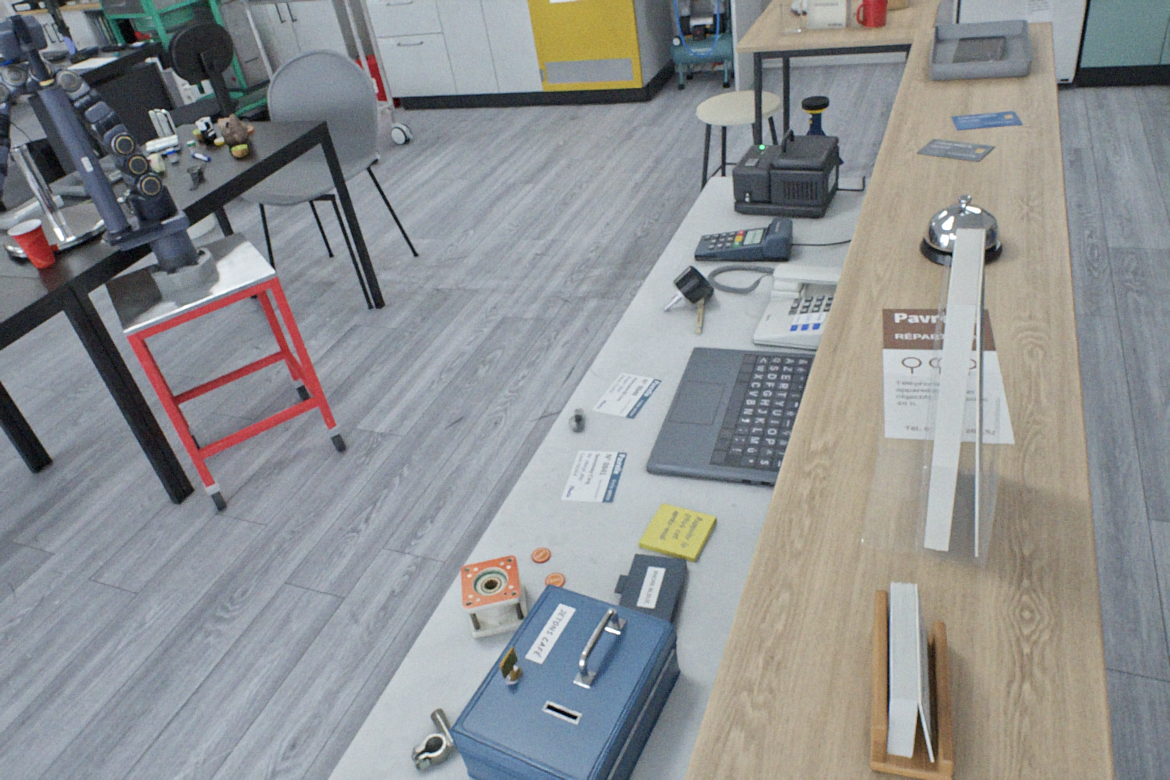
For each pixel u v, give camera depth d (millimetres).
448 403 2742
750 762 527
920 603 543
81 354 3449
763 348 1420
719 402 1295
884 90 4385
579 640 907
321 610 2108
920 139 1244
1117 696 1605
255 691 1941
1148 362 2354
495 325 3095
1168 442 2102
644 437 1283
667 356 1447
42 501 2672
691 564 1068
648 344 1486
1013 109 1278
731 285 1602
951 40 1575
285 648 2029
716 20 4683
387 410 2767
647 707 865
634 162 4144
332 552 2269
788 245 1624
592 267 3335
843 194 1835
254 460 2664
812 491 706
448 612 1069
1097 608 575
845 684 560
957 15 4122
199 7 5452
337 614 2089
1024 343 819
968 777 499
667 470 1199
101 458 2814
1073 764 495
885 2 2735
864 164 3697
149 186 2169
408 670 1007
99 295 3900
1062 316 843
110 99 4601
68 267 2229
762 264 1647
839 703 549
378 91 5475
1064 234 967
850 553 647
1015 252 953
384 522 2332
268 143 2839
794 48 2797
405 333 3155
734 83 4866
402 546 2244
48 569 2403
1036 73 1381
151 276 2401
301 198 3131
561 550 1123
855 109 4237
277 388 2988
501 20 4843
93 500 2633
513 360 2886
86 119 2057
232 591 2213
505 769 825
